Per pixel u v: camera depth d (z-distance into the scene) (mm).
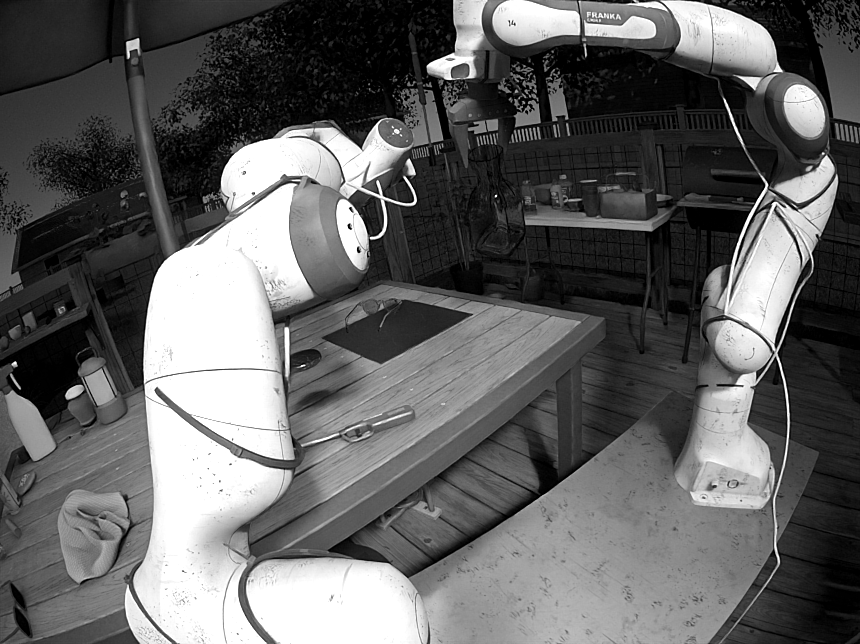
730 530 515
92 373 852
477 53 550
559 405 1024
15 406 697
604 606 484
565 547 612
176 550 219
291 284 353
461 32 544
